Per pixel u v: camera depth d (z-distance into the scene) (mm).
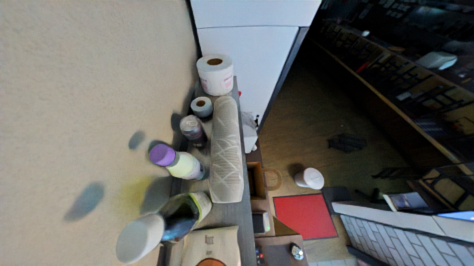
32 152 75
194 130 274
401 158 1797
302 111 2438
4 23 64
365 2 3300
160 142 245
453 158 1097
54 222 84
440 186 880
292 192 1579
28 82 74
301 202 1500
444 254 647
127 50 161
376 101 2148
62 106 92
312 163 1802
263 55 575
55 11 87
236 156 271
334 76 3062
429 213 682
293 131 2153
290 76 3216
